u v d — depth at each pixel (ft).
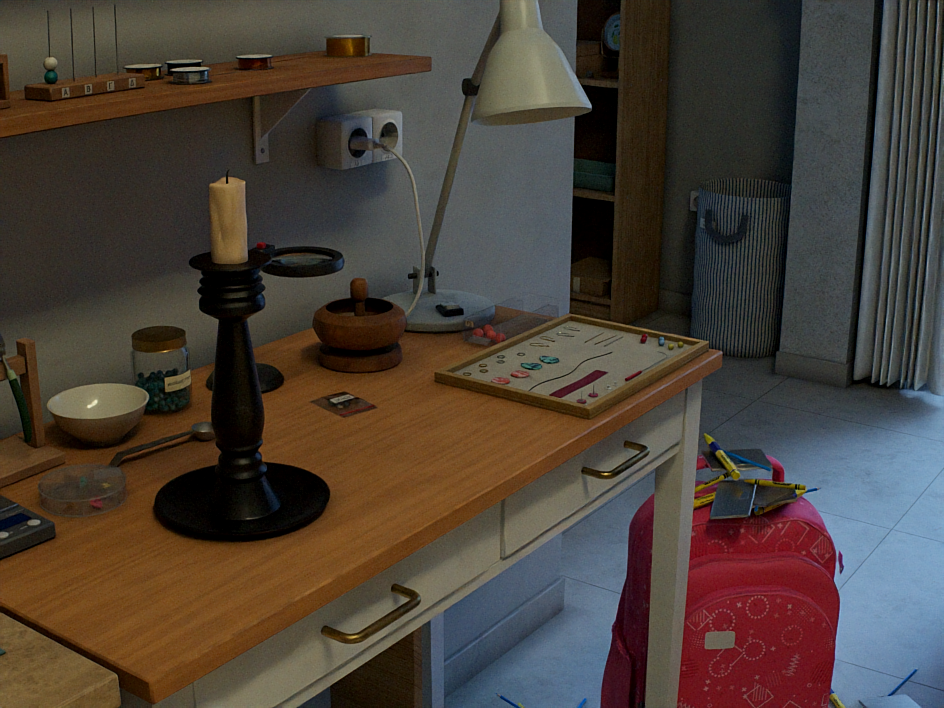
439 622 6.675
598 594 8.440
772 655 6.099
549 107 4.965
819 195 11.950
